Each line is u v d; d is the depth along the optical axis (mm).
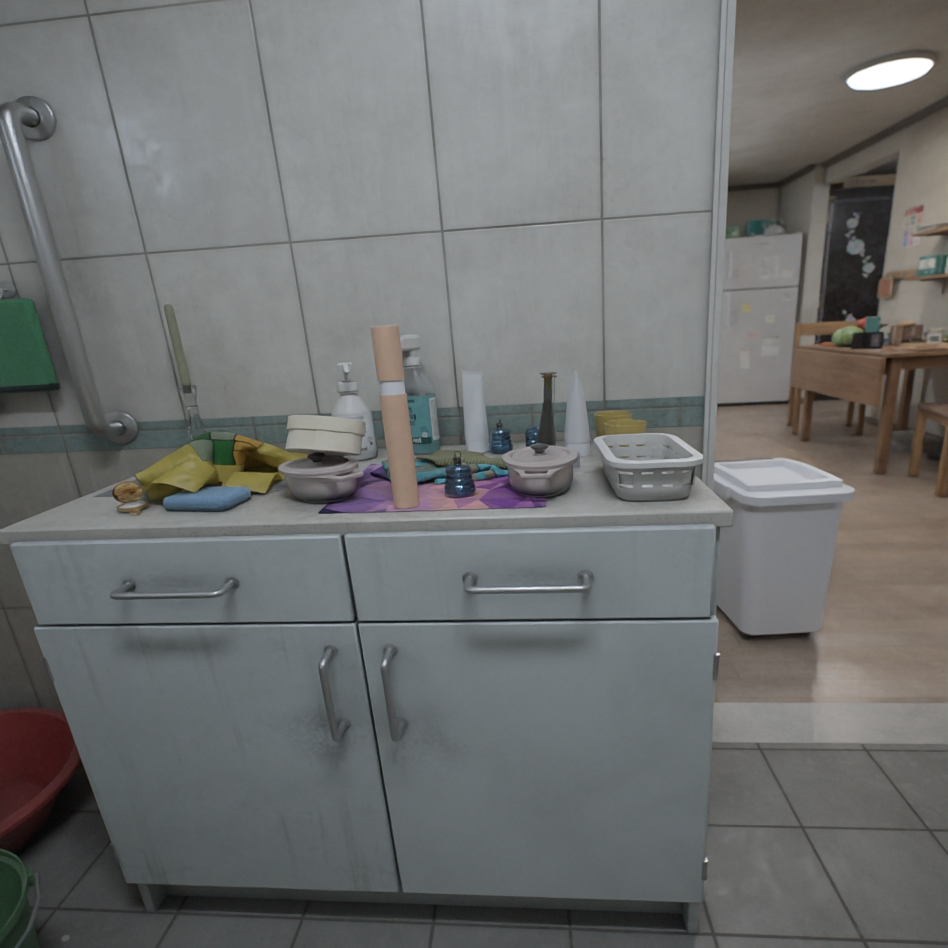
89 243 1042
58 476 1196
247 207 1002
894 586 1915
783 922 890
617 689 732
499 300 1017
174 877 906
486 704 756
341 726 770
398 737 740
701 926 892
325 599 725
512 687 744
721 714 1353
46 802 1048
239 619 745
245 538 709
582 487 778
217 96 951
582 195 954
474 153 947
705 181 933
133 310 1074
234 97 950
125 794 858
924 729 1268
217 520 730
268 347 1076
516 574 693
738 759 1217
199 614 747
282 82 937
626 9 870
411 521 693
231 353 1085
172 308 1002
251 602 735
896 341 3377
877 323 3255
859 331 3414
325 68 926
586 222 966
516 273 1000
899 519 2492
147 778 845
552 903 927
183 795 850
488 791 801
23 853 1094
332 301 1040
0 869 858
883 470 3134
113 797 862
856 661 1529
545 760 777
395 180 969
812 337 5336
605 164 937
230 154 977
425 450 1028
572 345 1031
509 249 989
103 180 1006
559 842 820
